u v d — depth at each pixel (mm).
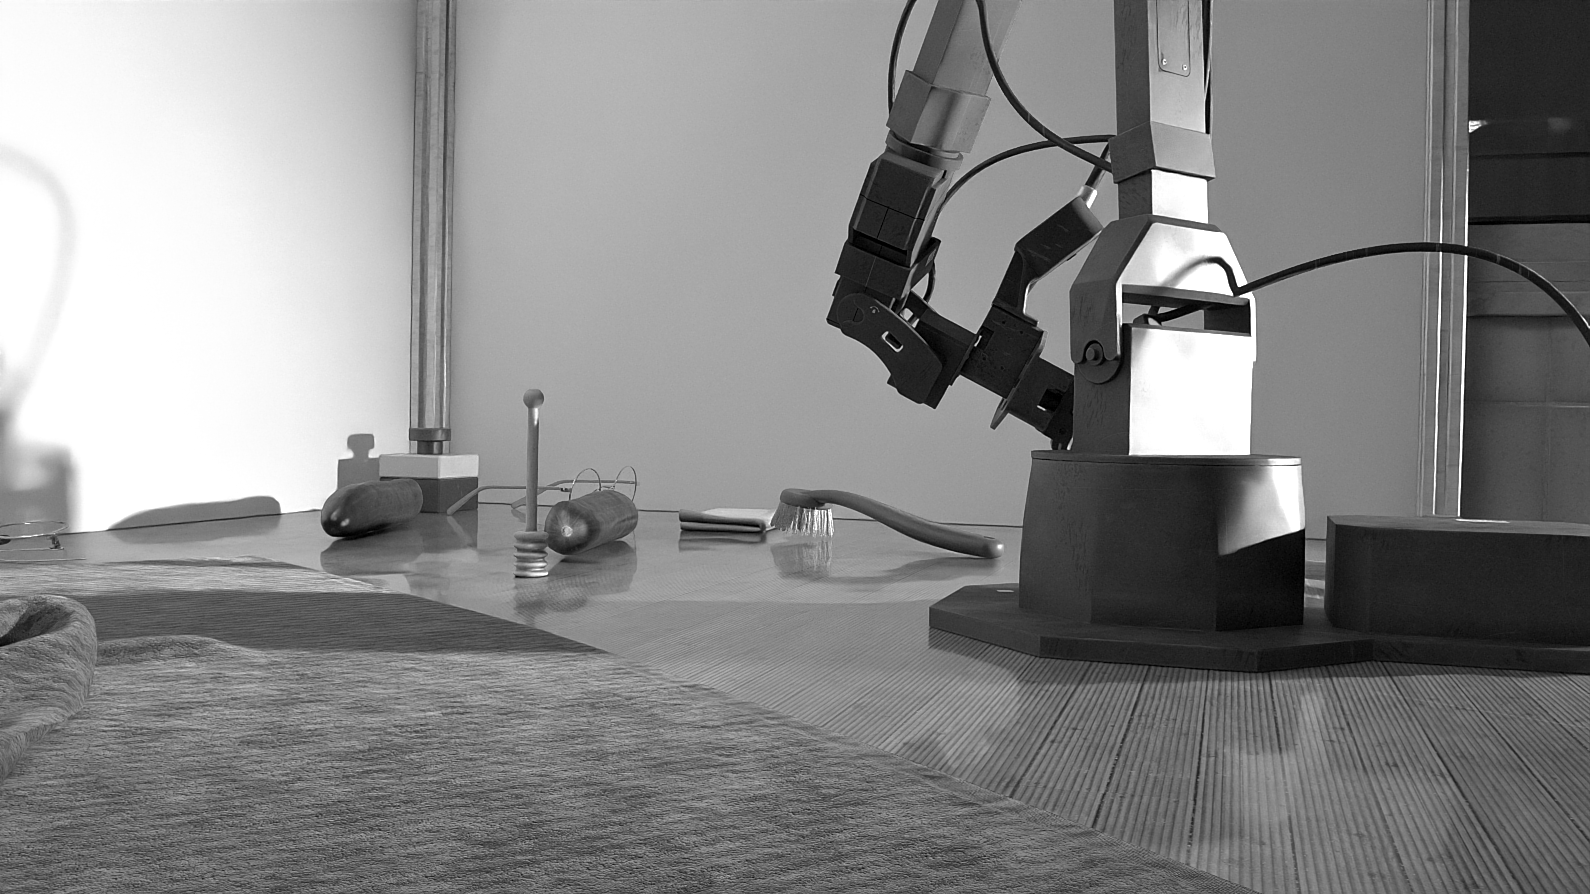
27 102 909
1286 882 273
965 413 1199
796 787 332
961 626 583
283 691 431
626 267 1306
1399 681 492
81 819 292
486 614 605
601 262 1315
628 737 380
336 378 1243
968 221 1195
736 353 1270
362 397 1281
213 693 425
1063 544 580
